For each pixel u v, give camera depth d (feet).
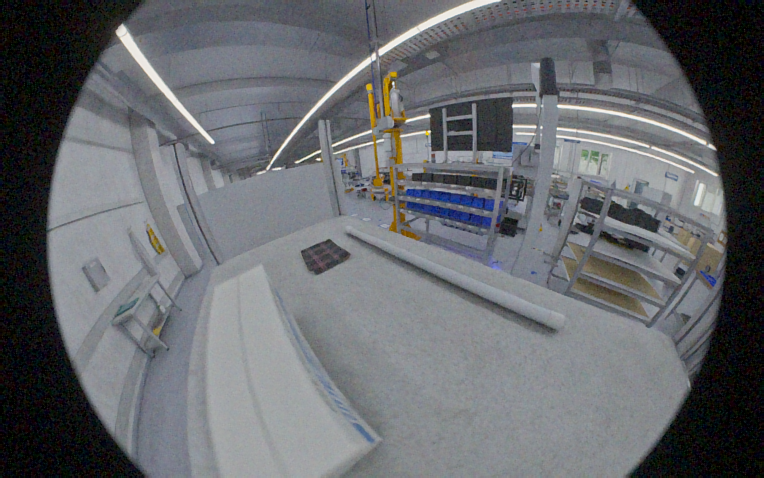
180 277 6.936
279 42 3.741
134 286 2.582
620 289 1.843
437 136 6.349
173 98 2.247
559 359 0.386
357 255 1.363
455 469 0.188
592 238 2.391
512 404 0.320
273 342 0.294
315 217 4.691
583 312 0.515
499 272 0.977
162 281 4.904
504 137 4.439
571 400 0.227
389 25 5.373
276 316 0.366
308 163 72.221
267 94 10.612
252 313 0.368
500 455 0.186
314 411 0.175
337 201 2.372
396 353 0.604
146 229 4.290
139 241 3.482
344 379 0.504
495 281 0.910
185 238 7.760
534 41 3.144
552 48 2.992
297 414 0.166
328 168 2.073
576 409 0.189
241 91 7.456
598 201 2.756
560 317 0.489
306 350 0.460
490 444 0.228
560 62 4.786
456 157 33.105
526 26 2.809
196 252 8.998
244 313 0.364
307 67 8.555
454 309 0.780
